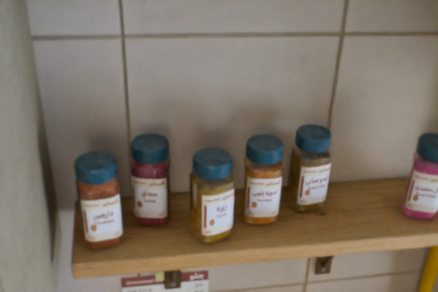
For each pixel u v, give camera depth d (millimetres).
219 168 632
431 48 728
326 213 751
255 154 666
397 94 756
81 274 651
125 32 638
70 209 753
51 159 707
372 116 768
